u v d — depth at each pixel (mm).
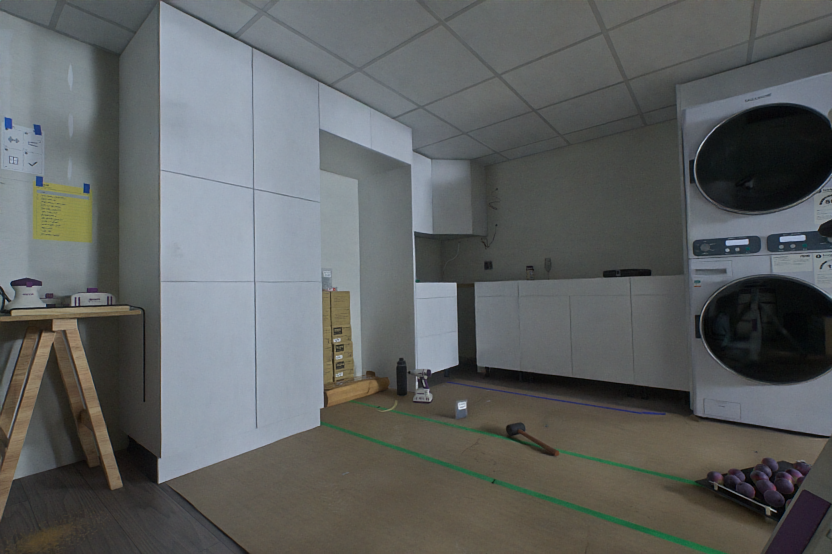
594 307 2792
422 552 1161
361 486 1563
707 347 2181
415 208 3547
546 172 3660
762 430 2055
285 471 1710
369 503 1436
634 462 1718
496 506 1397
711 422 2191
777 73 2185
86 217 1926
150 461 1849
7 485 1348
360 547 1191
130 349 1883
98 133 1978
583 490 1493
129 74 1934
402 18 1830
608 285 2734
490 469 1684
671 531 1233
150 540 1251
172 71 1695
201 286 1757
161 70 1661
